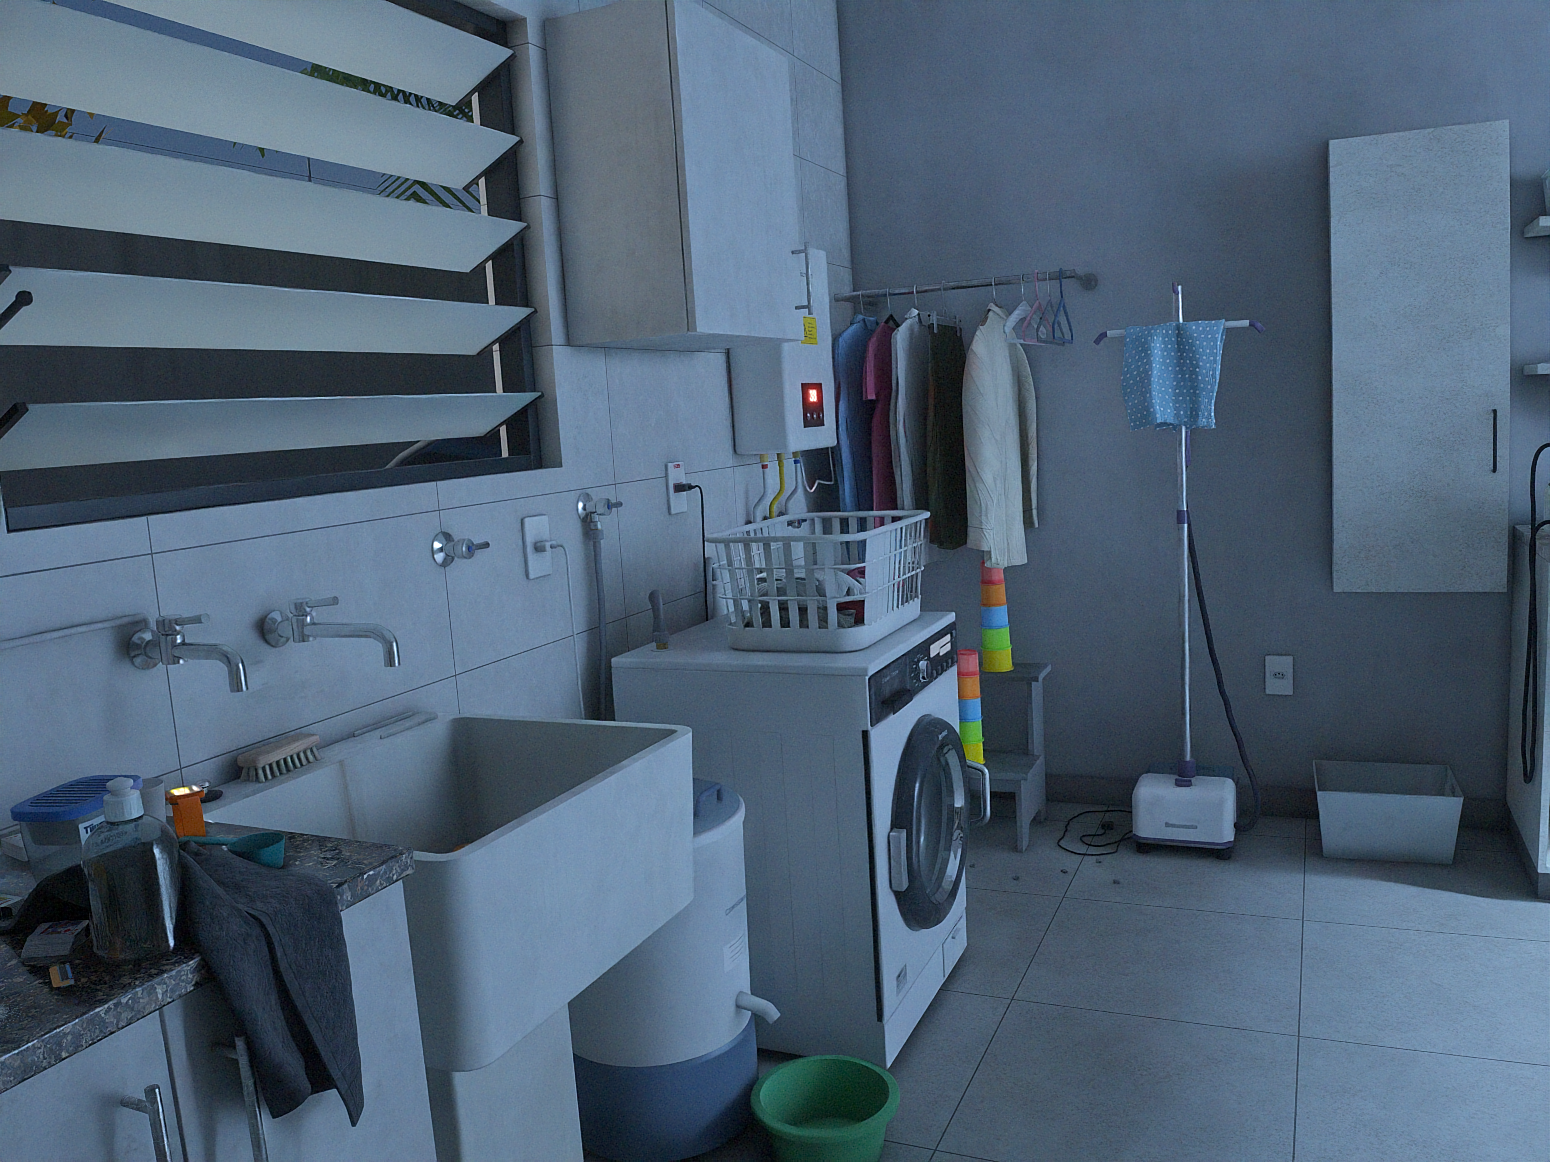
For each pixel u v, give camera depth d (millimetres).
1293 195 3449
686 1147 2139
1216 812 3376
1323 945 2834
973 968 2857
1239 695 3723
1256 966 2757
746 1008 2189
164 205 1725
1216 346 3281
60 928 1068
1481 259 3090
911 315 3585
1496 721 3430
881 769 2348
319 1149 1168
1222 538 3676
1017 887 3320
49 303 1536
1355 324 3240
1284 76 3410
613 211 2427
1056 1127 2196
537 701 2415
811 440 3284
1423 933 2851
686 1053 2124
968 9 3749
